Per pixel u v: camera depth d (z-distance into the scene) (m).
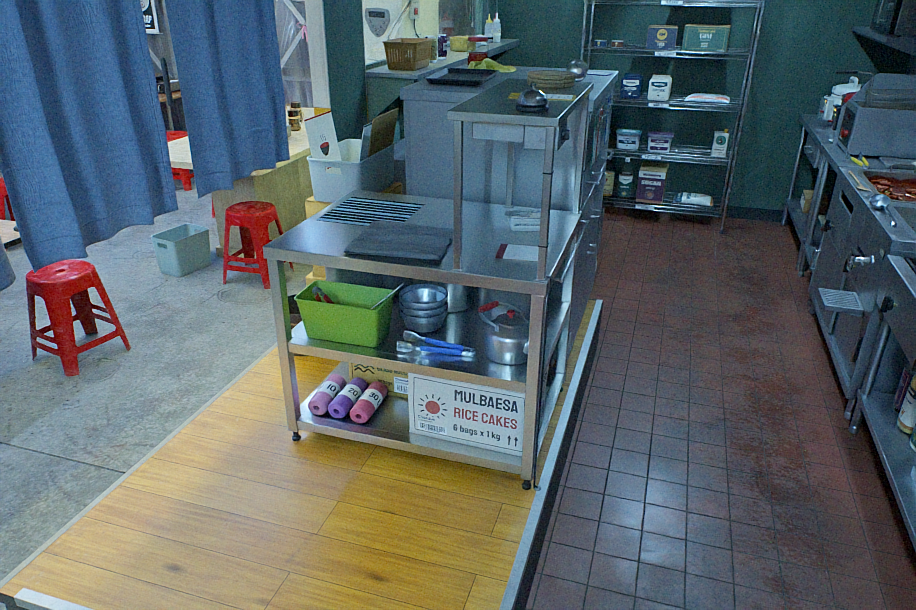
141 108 1.928
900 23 3.898
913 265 2.560
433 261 2.019
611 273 4.517
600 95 2.469
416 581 1.886
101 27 1.744
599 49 5.355
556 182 2.472
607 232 5.238
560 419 2.576
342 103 3.214
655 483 2.651
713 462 2.769
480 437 2.250
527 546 2.002
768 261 4.735
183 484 2.233
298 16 5.981
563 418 2.582
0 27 1.494
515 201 2.549
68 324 3.248
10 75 1.538
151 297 4.118
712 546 2.361
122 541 2.008
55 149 1.680
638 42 5.252
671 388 3.264
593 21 5.257
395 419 2.407
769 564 2.291
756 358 3.528
